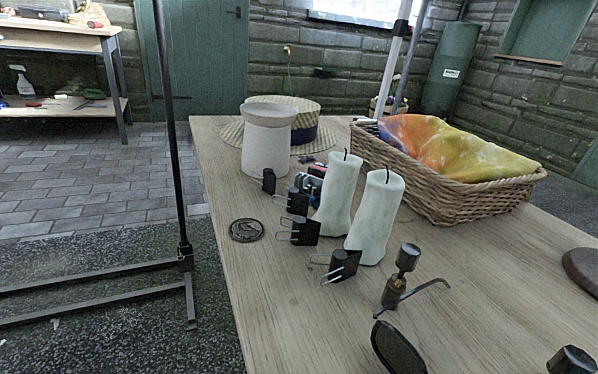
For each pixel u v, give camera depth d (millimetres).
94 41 1885
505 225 475
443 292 330
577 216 2081
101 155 2074
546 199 2274
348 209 386
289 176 542
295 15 2794
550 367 200
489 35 3290
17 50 2179
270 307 287
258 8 2648
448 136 581
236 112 3054
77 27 1817
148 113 2744
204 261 1292
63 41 1827
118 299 1037
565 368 190
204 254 1330
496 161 525
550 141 2846
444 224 432
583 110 2596
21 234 1311
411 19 3361
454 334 284
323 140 733
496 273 369
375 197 315
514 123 3137
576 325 311
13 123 2392
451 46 3117
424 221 458
